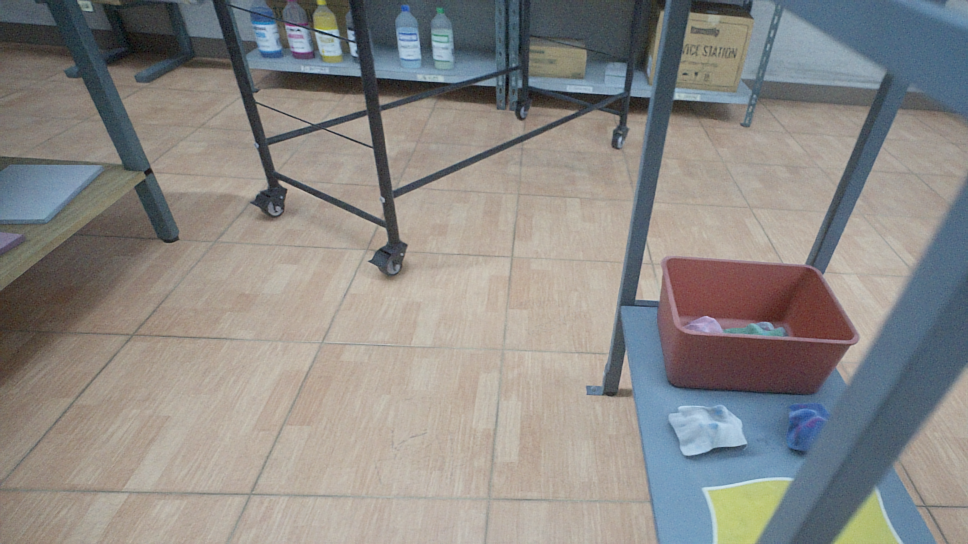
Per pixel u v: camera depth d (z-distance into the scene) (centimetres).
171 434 101.2
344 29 242.8
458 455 102.7
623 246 165.0
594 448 106.5
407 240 158.0
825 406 85.5
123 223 153.0
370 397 111.8
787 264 93.3
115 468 94.9
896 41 25.5
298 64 231.9
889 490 74.2
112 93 124.0
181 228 153.5
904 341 23.6
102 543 84.9
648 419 80.6
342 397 111.3
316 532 89.0
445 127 225.7
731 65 241.1
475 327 131.1
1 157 133.9
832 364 81.8
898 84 77.3
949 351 22.8
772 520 35.5
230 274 139.3
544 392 116.7
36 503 89.0
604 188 194.1
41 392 106.1
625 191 193.5
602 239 167.1
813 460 30.7
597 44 271.7
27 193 119.9
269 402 108.8
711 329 89.8
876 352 25.5
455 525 91.9
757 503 70.9
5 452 95.6
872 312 148.8
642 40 271.2
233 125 210.2
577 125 239.4
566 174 200.4
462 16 262.1
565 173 201.0
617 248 163.8
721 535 67.1
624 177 202.4
